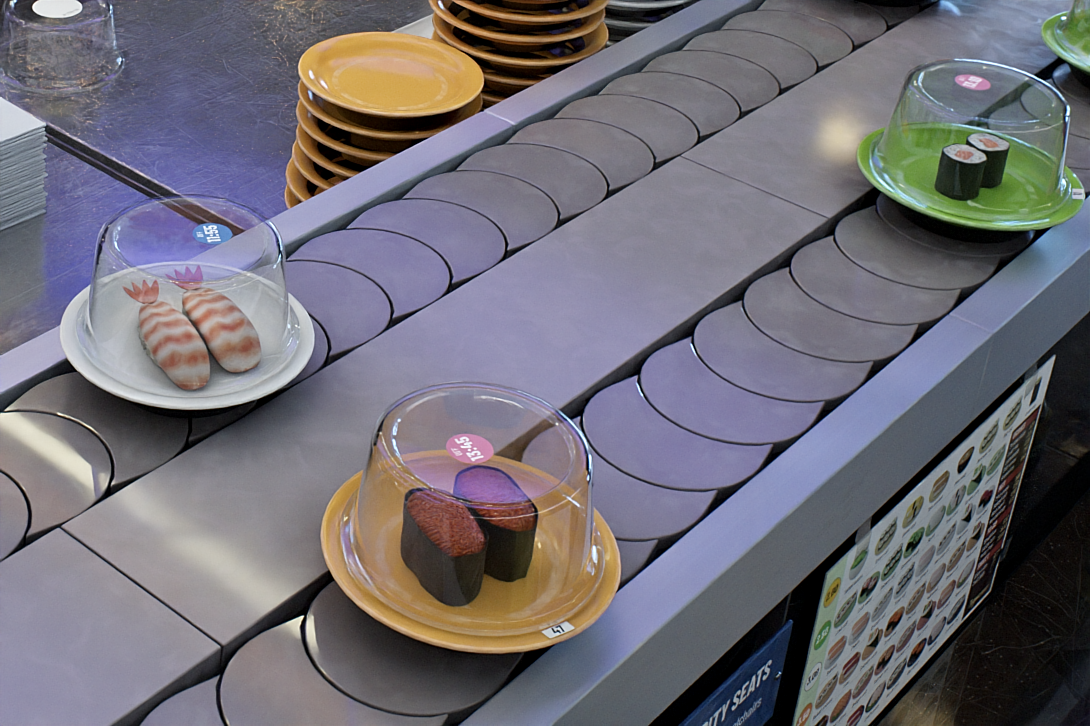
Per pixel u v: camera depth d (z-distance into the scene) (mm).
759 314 1197
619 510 1021
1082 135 1433
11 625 921
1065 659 1392
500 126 1406
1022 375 1340
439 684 901
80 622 925
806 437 1078
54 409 1084
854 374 1142
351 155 1502
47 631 918
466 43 1662
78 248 1543
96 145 1700
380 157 1473
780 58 1537
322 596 953
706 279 1225
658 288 1213
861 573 1185
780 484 1039
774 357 1155
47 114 1750
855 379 1137
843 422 1092
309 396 1097
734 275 1230
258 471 1034
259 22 1947
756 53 1544
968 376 1172
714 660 1010
